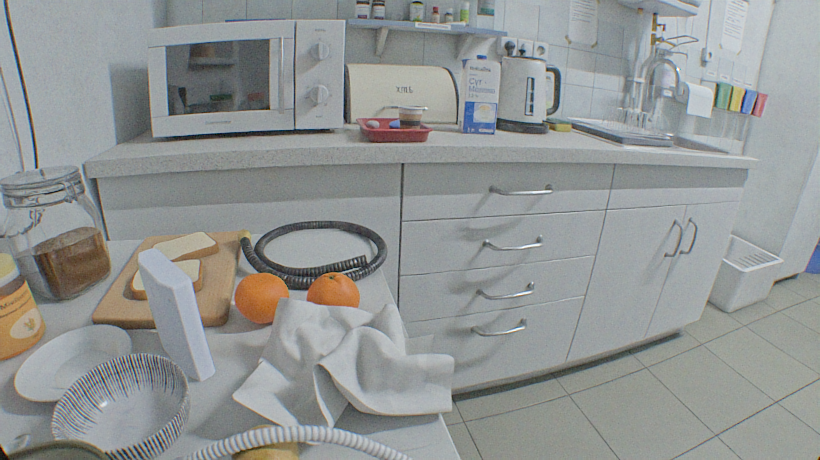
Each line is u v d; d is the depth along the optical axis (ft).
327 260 1.851
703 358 4.503
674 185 3.680
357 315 1.267
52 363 0.937
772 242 5.992
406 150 2.704
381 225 2.964
